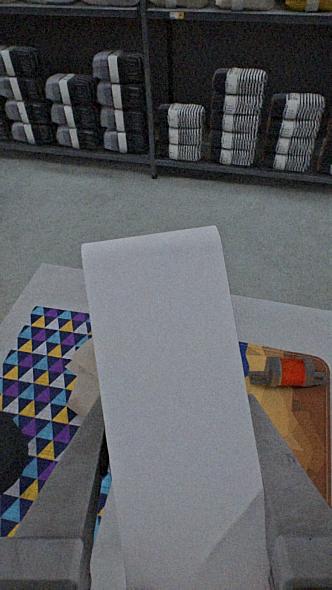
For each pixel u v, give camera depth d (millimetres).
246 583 113
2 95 2292
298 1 1569
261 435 133
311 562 93
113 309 119
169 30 2108
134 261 121
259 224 2004
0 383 549
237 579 113
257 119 1951
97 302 119
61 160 2493
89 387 538
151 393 117
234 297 644
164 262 121
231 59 2174
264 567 113
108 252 121
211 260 122
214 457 116
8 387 545
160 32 2165
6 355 583
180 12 1672
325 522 104
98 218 2081
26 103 2218
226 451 116
